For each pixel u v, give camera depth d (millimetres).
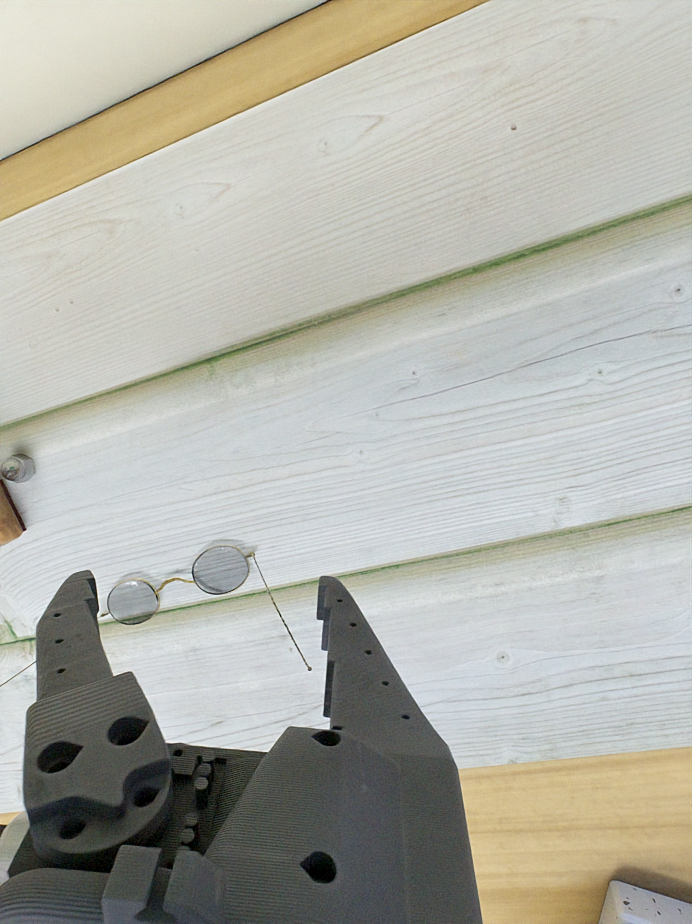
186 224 235
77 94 231
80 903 71
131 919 70
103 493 261
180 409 247
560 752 226
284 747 93
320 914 72
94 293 249
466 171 207
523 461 215
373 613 238
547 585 219
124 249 243
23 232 254
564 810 231
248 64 222
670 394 200
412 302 217
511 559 221
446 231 211
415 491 227
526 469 215
